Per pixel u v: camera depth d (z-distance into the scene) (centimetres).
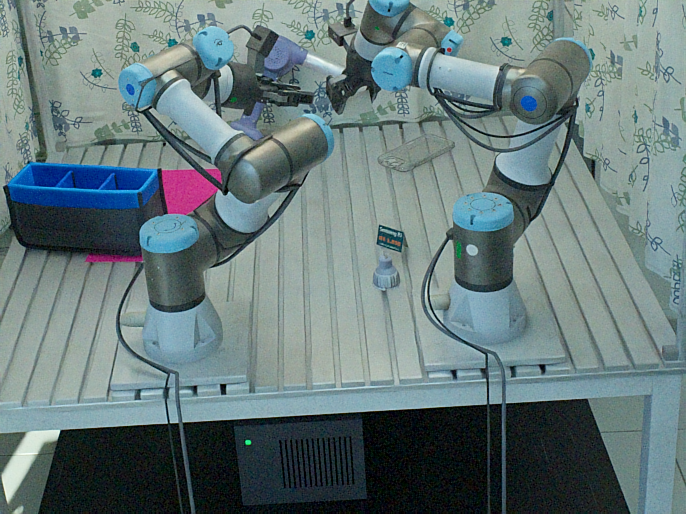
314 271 205.4
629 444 264.9
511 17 249.9
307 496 223.1
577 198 220.6
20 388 182.0
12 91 242.5
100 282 208.6
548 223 213.1
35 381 183.3
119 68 257.3
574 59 170.6
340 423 215.8
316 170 241.1
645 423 182.6
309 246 213.4
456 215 175.4
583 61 172.3
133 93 169.2
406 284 199.2
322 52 252.9
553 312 188.9
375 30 186.7
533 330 181.4
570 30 283.8
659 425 179.4
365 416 245.3
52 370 185.6
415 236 213.2
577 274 197.0
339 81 198.2
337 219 221.6
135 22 251.1
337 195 230.3
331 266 208.7
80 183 223.7
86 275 211.9
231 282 206.9
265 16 250.5
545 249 205.1
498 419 240.6
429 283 179.0
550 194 222.9
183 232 176.8
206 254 180.3
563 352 175.7
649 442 181.0
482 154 240.9
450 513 217.7
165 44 253.6
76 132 262.0
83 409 179.3
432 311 177.8
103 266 213.6
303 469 220.4
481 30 251.8
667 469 182.9
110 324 196.0
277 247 214.1
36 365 189.3
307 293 201.4
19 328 197.5
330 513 220.5
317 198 229.9
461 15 248.8
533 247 206.1
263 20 251.0
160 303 180.1
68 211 214.7
